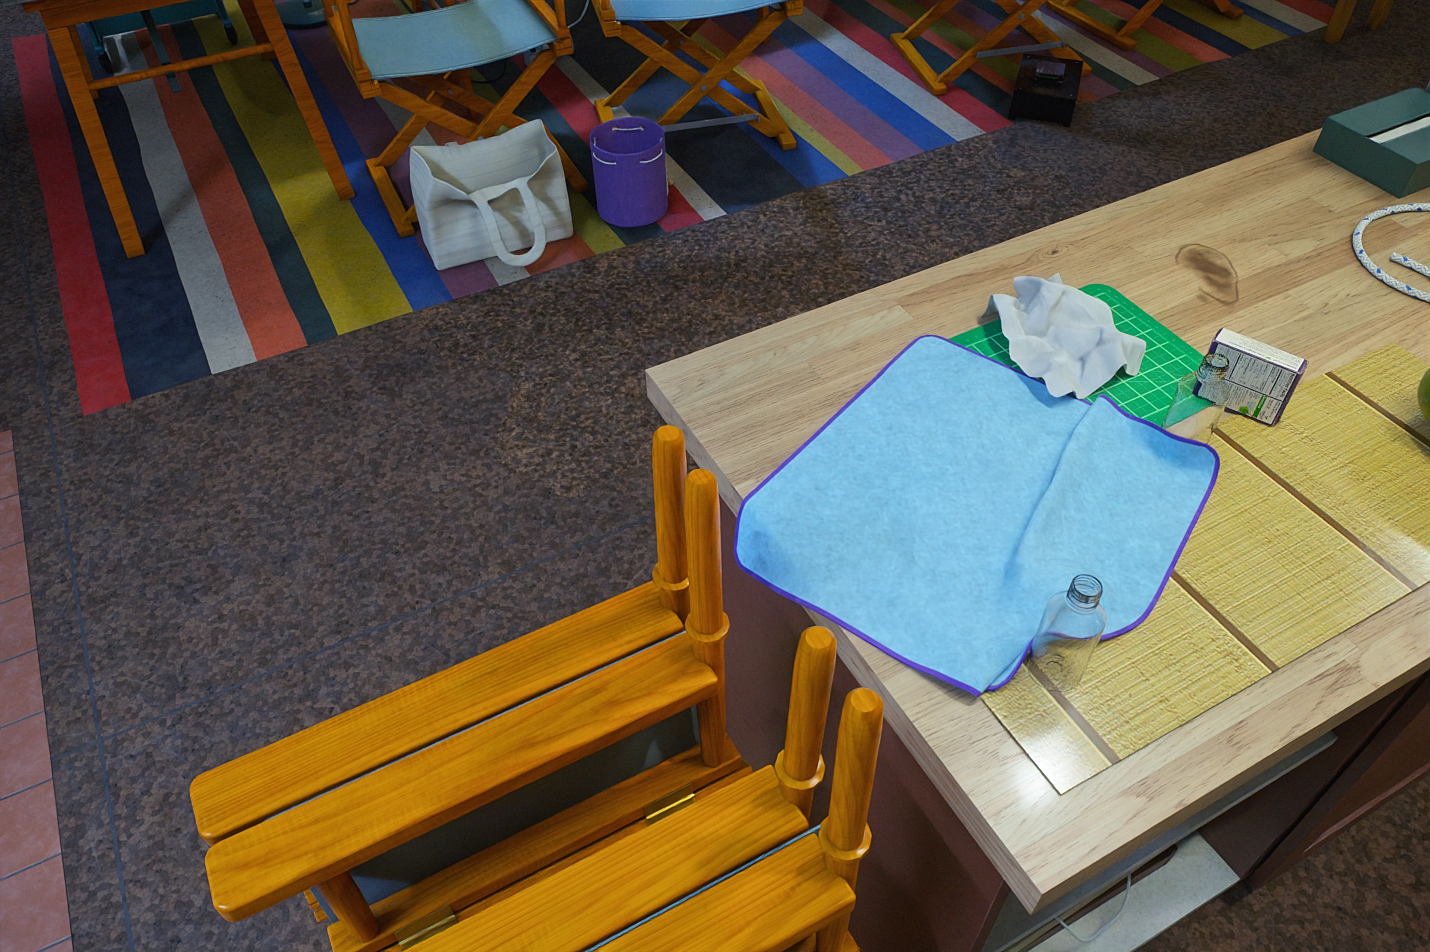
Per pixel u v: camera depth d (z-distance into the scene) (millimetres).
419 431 2407
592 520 2217
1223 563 952
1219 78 3514
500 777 814
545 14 2811
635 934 733
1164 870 1575
